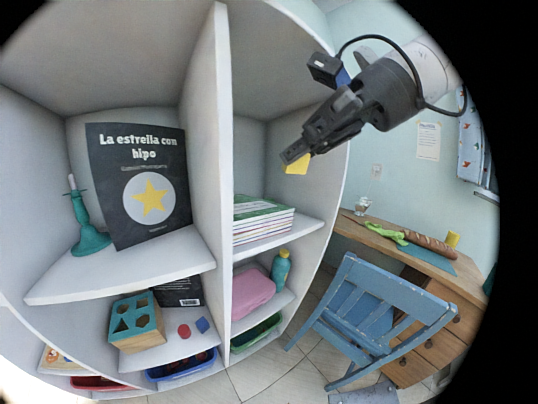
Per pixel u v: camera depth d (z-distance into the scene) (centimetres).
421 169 27.7
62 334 11.0
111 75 12.2
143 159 19.5
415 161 29.9
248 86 21.2
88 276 13.6
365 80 5.2
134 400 25.8
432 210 25.2
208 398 31.7
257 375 40.0
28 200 10.5
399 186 42.0
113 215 18.2
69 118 17.8
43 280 10.6
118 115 23.6
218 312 25.3
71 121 18.4
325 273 96.0
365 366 17.7
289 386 32.9
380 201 54.7
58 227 17.7
